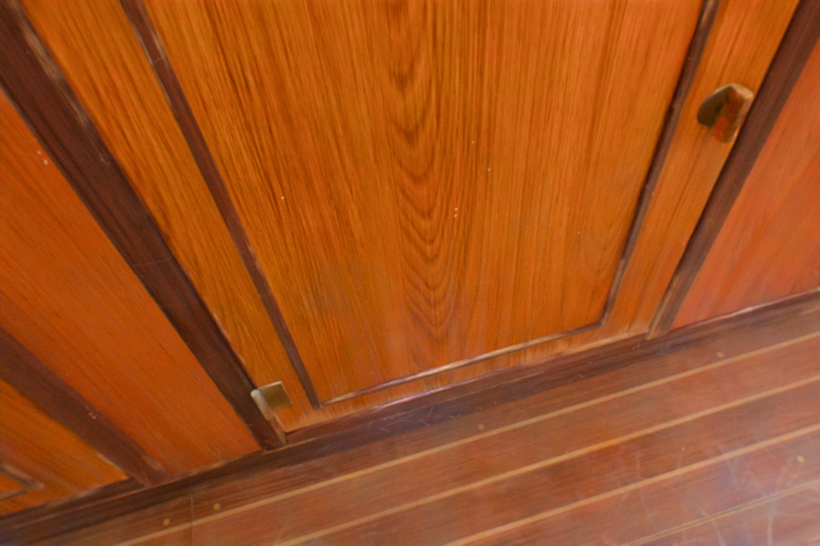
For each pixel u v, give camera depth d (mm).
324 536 719
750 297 791
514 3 355
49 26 294
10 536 711
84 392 547
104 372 532
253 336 536
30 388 503
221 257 449
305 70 351
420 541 705
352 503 743
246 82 346
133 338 508
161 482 703
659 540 681
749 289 771
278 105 363
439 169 442
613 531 692
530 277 588
